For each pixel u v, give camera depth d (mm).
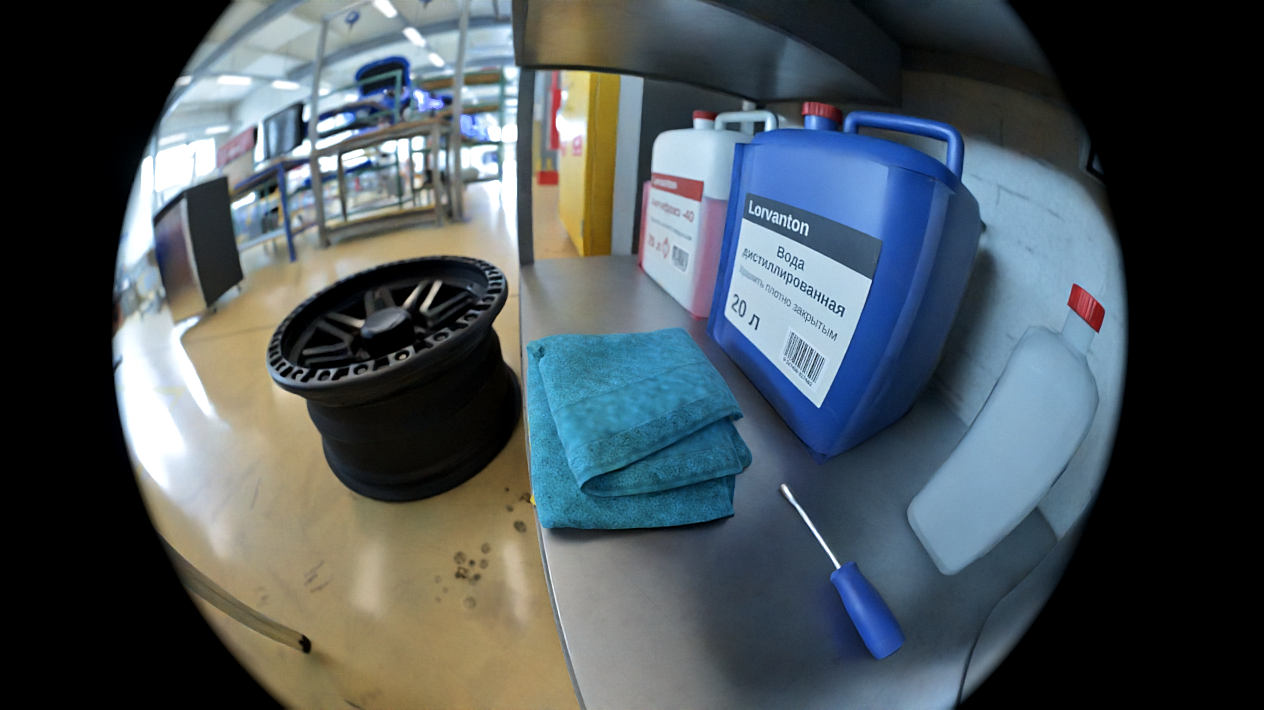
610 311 568
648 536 227
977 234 189
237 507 216
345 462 377
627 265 788
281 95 5013
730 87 599
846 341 250
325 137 2038
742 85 560
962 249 185
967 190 156
